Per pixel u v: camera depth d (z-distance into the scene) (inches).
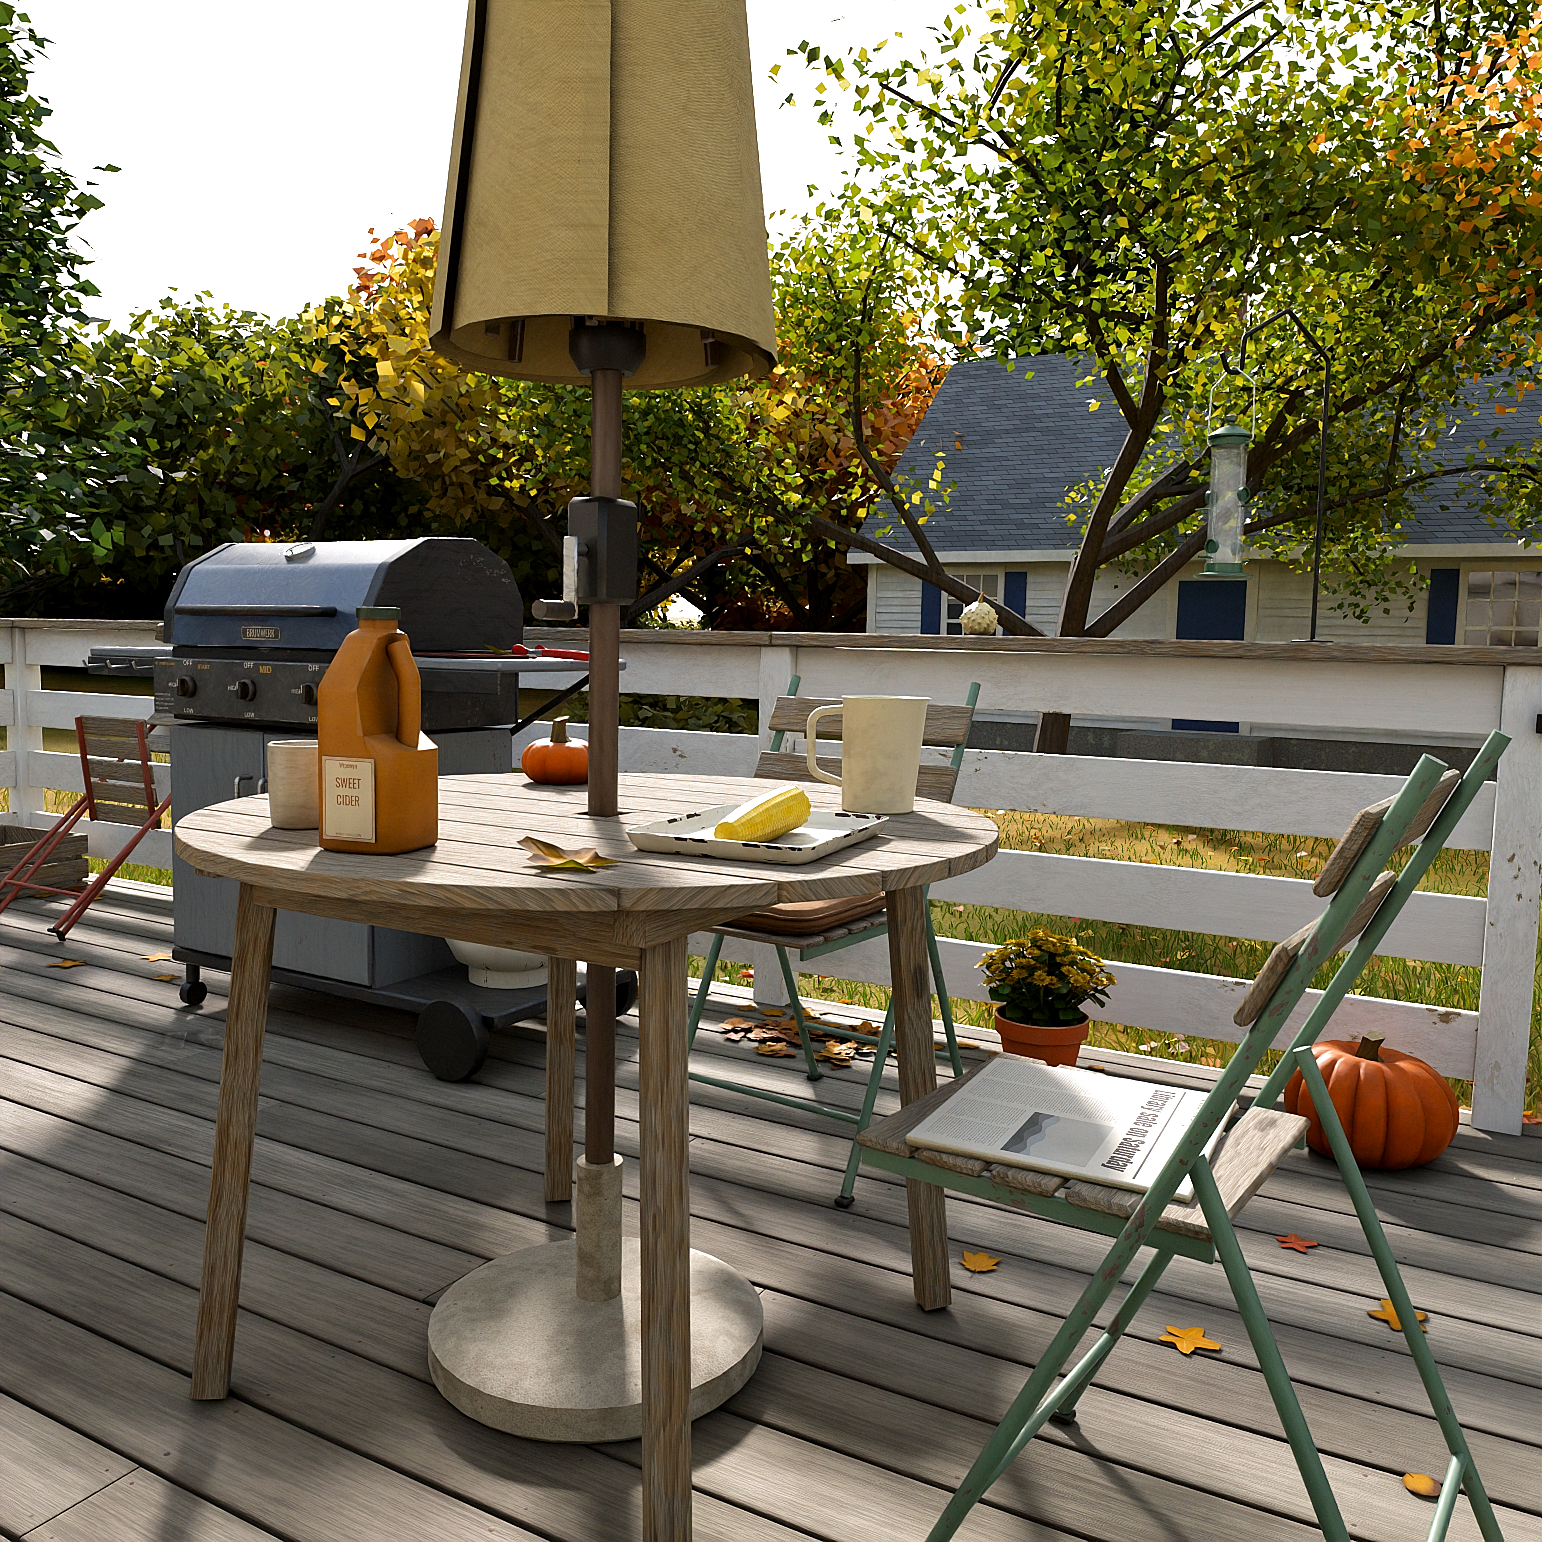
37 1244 78.09
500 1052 116.32
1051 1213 46.69
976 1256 79.15
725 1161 93.26
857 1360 67.68
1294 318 102.50
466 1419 61.76
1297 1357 68.72
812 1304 73.28
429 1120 99.71
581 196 55.13
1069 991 105.72
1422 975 225.10
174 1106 101.27
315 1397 63.22
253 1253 77.74
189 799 123.95
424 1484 57.38
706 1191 88.04
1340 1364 68.11
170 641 123.51
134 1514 54.45
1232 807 111.09
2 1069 108.63
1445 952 103.83
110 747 165.37
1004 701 120.35
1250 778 110.20
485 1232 81.27
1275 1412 63.68
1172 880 114.00
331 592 114.10
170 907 173.02
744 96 59.43
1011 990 106.51
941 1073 113.22
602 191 55.14
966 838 59.73
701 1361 62.80
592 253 55.08
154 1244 78.55
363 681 51.42
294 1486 56.60
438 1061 108.40
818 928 84.86
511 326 65.91
